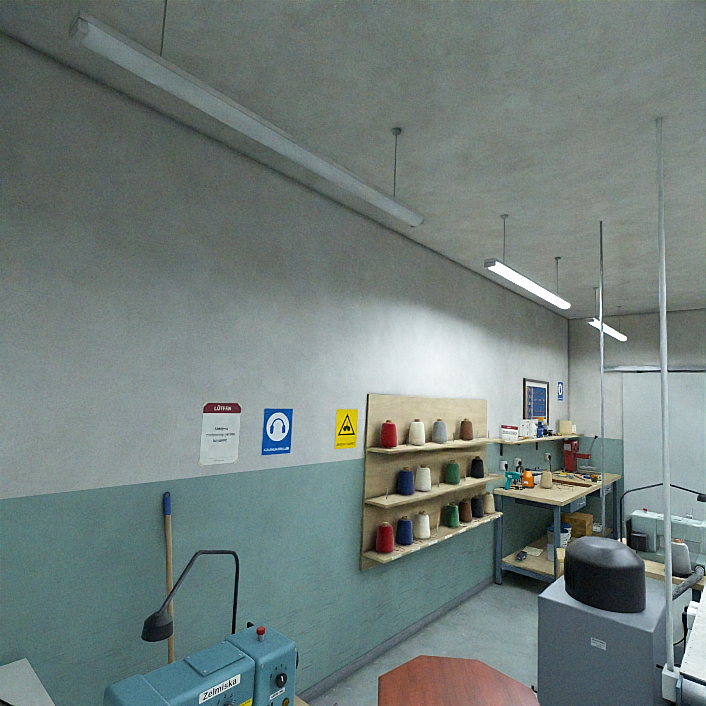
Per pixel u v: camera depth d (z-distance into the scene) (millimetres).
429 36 1533
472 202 2796
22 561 1596
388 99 1865
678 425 5409
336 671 2748
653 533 2862
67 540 1701
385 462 3143
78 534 1729
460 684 1738
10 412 1583
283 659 1204
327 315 2781
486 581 4263
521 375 5077
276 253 2496
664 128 1978
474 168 2387
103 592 1789
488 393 4433
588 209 2824
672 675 1673
